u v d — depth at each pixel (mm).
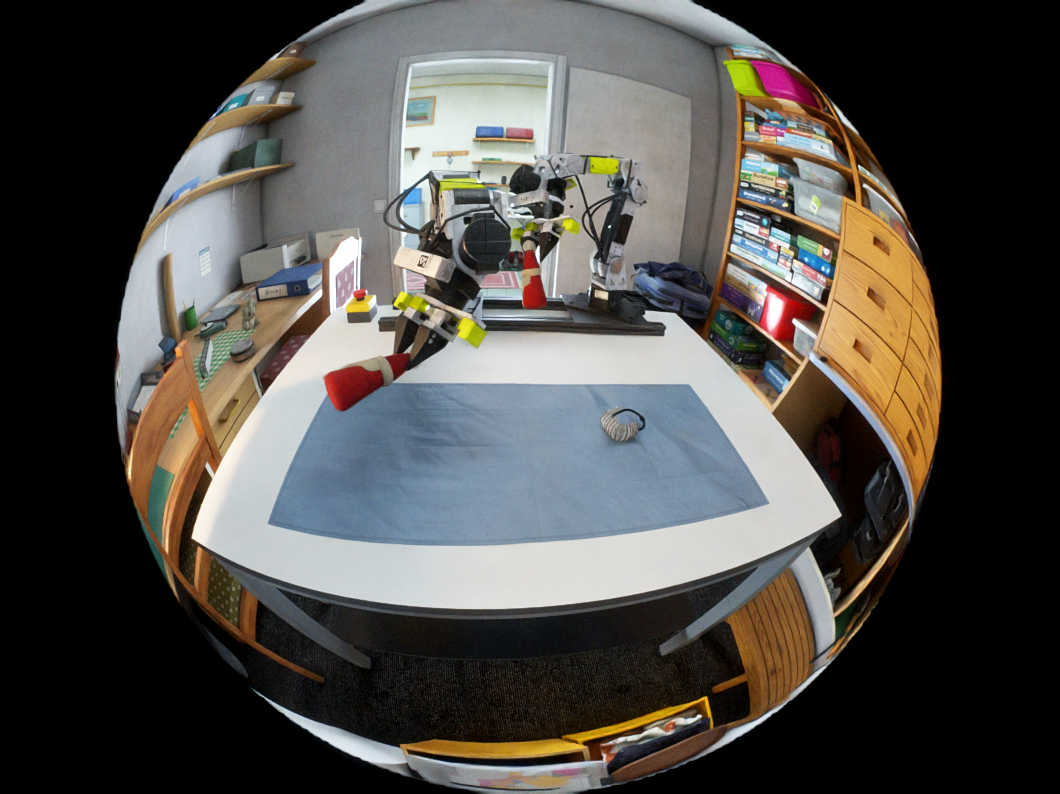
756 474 480
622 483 468
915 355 363
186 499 349
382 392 609
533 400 620
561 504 435
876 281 529
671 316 1034
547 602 320
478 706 688
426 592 317
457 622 773
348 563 328
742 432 572
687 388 686
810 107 523
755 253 1365
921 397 323
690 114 1575
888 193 266
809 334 1080
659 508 430
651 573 349
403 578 327
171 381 324
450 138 3703
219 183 837
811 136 660
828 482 799
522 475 473
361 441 499
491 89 3354
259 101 712
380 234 1895
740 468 492
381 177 1697
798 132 734
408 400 596
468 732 583
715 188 1929
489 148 3859
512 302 959
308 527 356
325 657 713
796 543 364
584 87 1478
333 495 406
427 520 397
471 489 445
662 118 1599
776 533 377
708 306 1782
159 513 286
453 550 367
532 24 1178
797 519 392
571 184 693
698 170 1854
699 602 1014
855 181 538
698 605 1003
